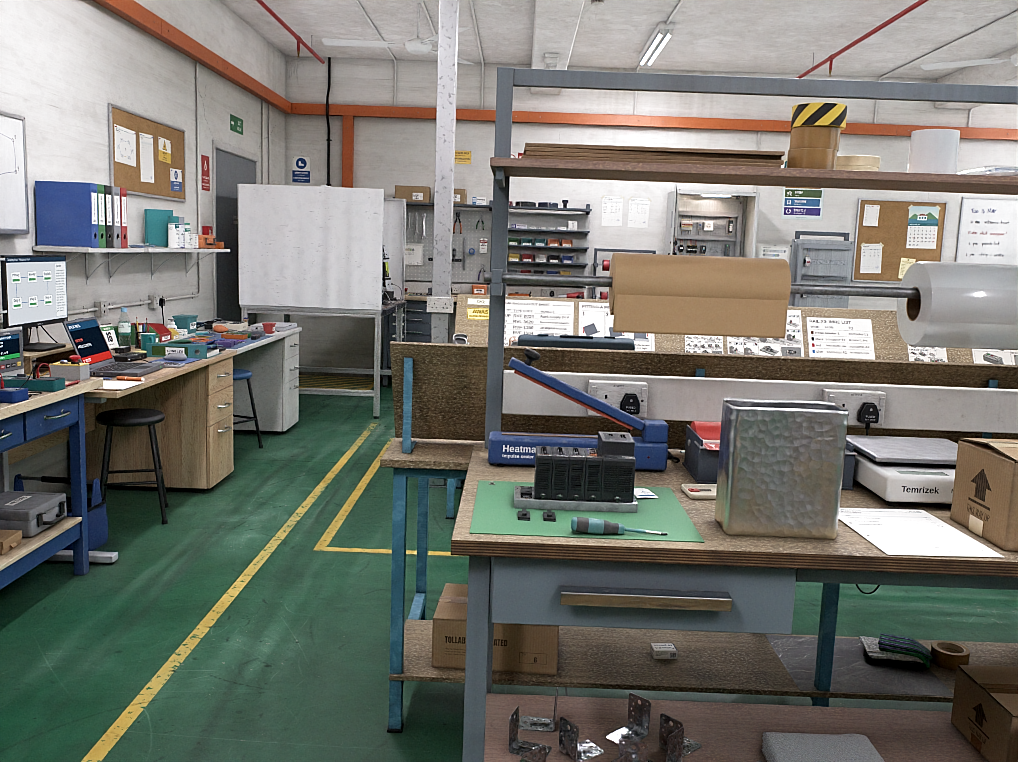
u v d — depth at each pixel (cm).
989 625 355.3
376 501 496.2
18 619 327.8
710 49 819.3
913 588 393.0
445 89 499.4
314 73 919.9
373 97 922.6
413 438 273.7
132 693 277.7
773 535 168.9
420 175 933.1
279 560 398.6
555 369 251.8
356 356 960.4
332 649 313.0
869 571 160.6
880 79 914.5
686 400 233.3
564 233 933.5
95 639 313.9
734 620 165.0
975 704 225.6
